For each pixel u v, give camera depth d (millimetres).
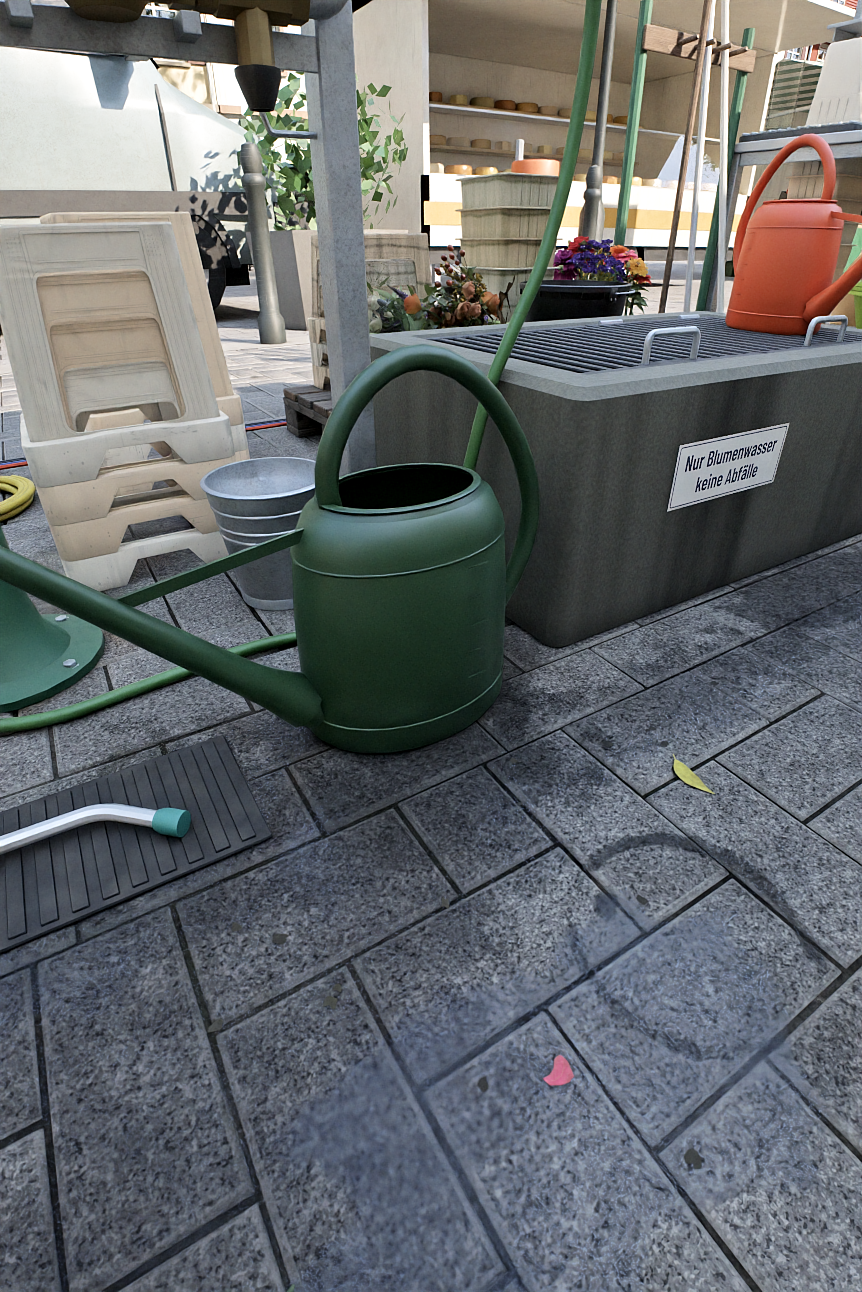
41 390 860
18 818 606
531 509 740
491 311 1419
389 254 1558
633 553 856
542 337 1111
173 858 568
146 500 1235
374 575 577
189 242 1255
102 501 952
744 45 2039
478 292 1387
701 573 968
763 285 1133
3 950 493
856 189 2167
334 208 812
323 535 576
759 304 1149
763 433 886
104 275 846
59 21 599
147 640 537
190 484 1008
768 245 1106
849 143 1918
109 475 942
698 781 651
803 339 1094
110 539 984
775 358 878
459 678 675
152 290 881
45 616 921
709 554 956
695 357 894
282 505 854
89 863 564
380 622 601
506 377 787
